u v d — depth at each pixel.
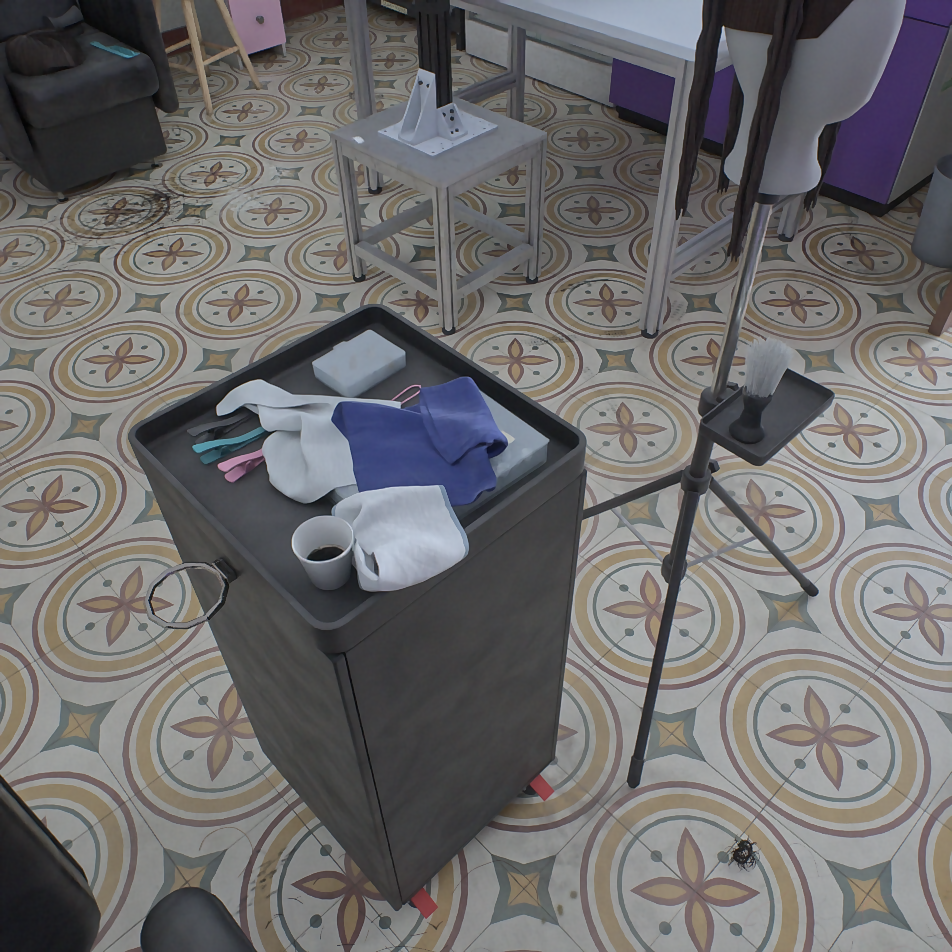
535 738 1.332
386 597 0.790
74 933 0.811
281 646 0.920
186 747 1.595
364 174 3.043
